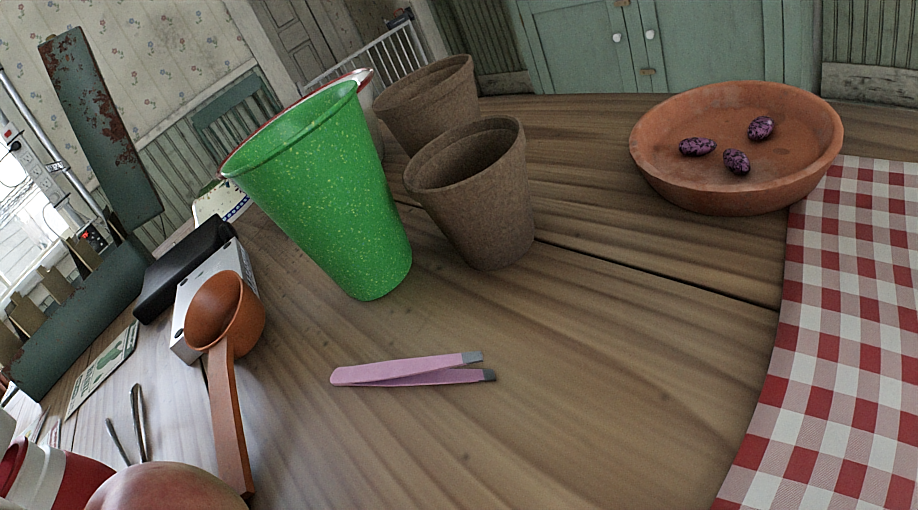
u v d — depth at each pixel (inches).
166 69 60.93
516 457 5.41
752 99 8.31
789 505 3.45
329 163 7.20
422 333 8.01
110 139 16.29
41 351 15.17
